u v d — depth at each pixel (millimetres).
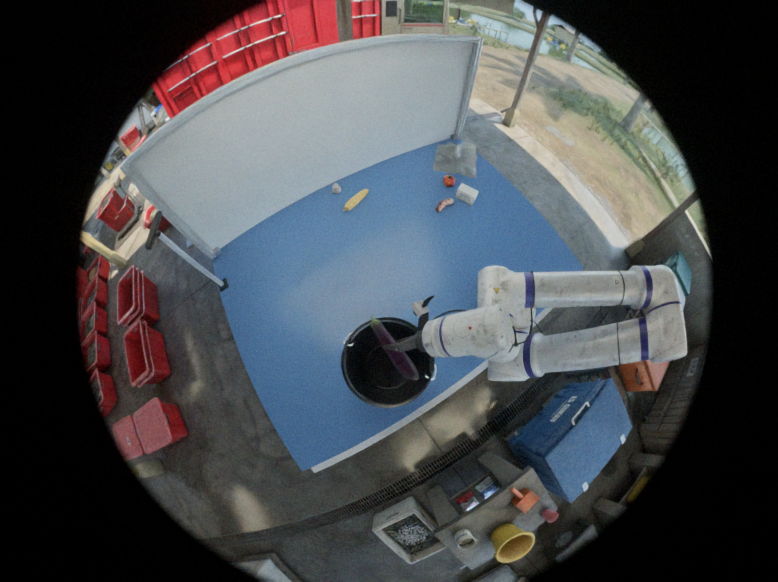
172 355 1832
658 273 409
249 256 1240
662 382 1728
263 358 1055
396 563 1229
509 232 1318
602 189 2784
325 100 903
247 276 1198
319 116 968
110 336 1805
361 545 1312
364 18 2130
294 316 1130
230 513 1300
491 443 1680
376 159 1452
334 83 840
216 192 955
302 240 1274
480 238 1296
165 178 679
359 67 816
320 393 1012
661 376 960
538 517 862
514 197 1418
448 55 918
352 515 1444
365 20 2174
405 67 915
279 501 1437
